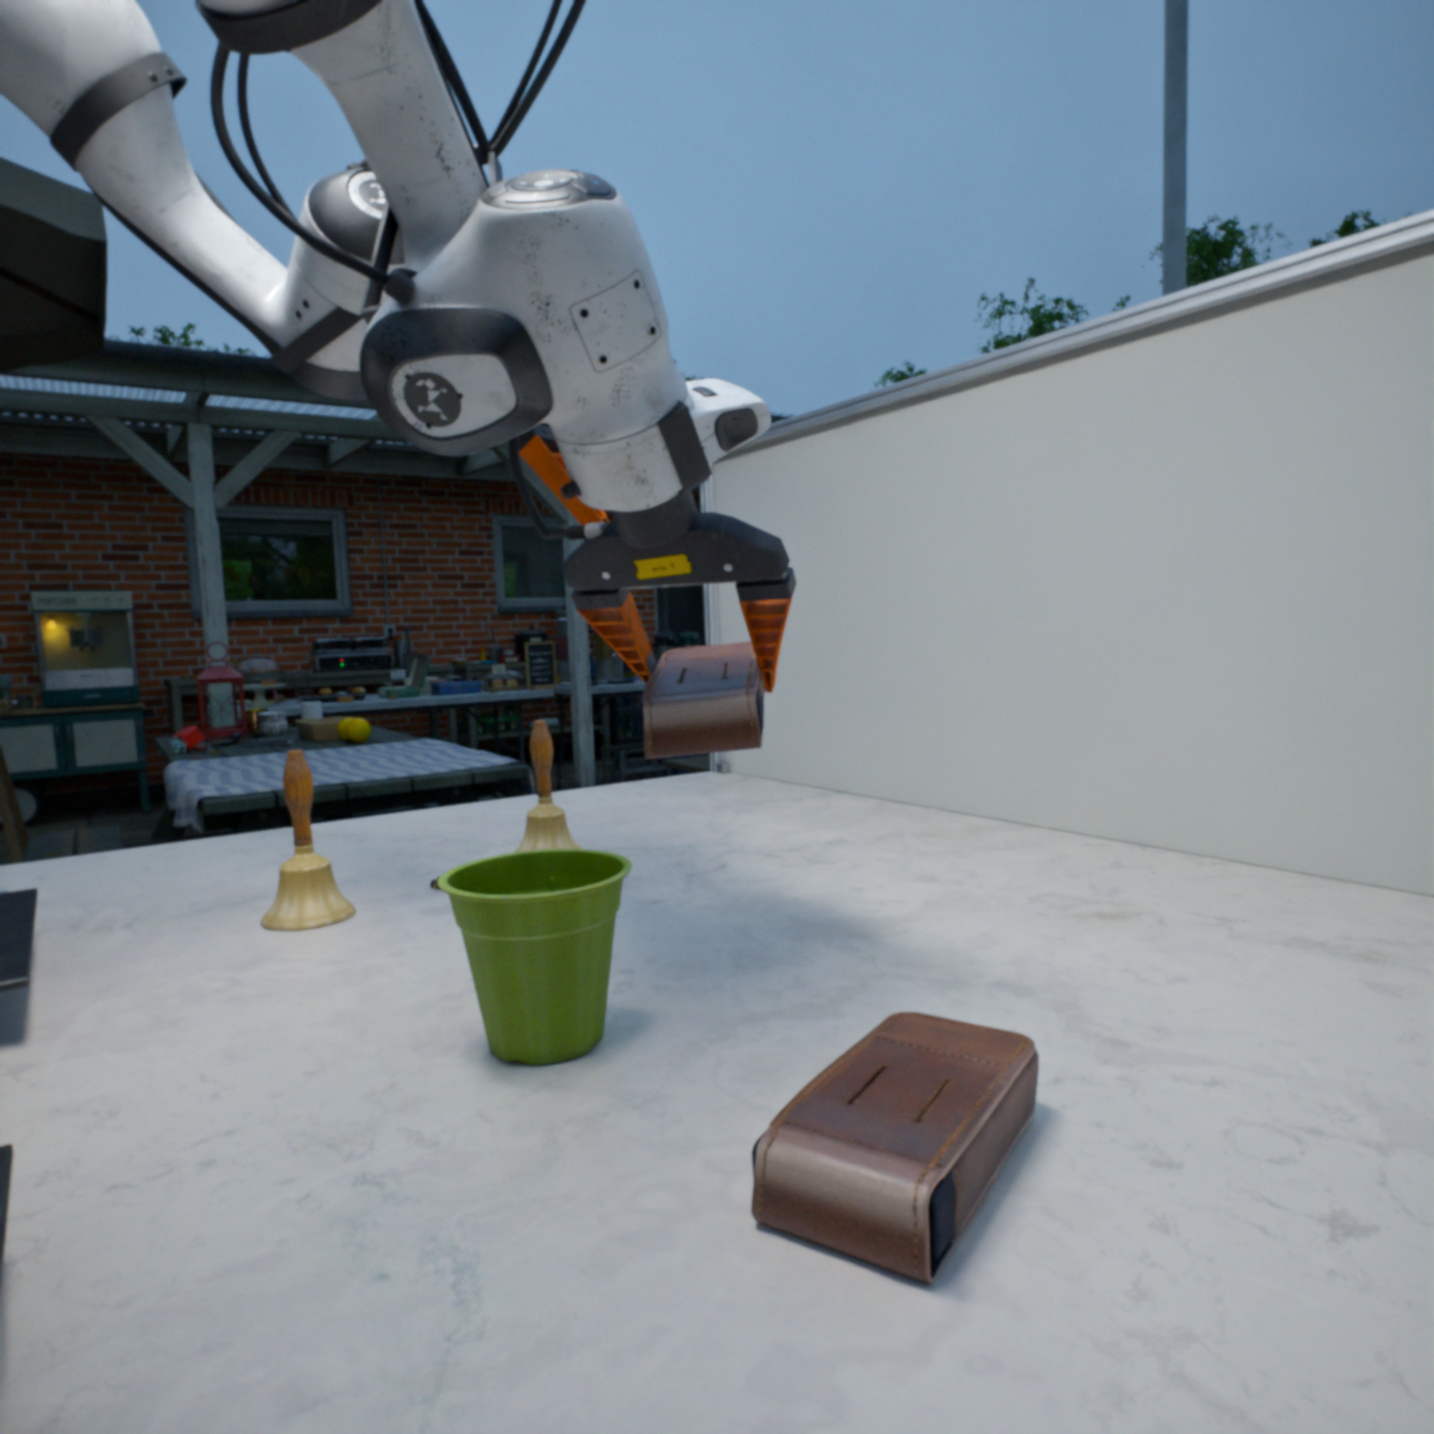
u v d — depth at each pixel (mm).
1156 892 891
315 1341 354
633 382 548
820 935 801
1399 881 869
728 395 613
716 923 843
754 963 739
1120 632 1077
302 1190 453
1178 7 2993
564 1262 394
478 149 603
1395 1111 489
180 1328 363
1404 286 829
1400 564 848
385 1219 428
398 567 7577
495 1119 513
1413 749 851
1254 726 964
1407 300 828
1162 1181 436
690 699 646
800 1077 549
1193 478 994
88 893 1026
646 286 529
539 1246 405
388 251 600
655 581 670
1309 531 907
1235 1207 415
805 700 1545
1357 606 879
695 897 928
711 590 1713
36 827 5926
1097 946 750
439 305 520
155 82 670
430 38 550
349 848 1205
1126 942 757
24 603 6290
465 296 517
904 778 1375
